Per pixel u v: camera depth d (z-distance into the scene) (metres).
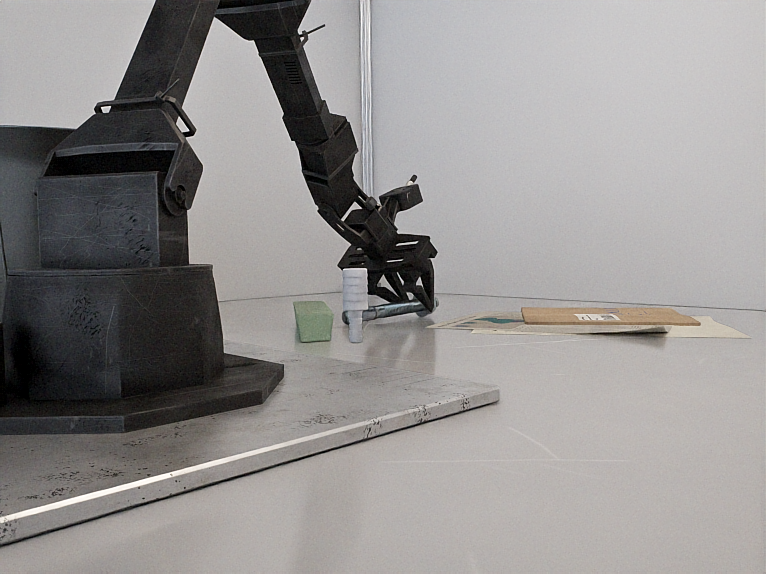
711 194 1.037
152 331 0.397
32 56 1.058
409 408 0.390
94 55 1.124
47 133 0.742
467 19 1.344
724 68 1.014
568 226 1.211
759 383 0.494
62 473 0.286
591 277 1.185
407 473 0.311
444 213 1.412
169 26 0.500
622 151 1.133
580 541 0.238
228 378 0.440
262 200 1.367
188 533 0.249
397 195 0.922
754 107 0.988
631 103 1.118
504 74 1.290
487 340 0.731
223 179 1.302
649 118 1.098
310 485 0.297
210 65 1.275
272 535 0.246
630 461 0.323
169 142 0.432
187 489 0.290
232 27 0.666
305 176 0.821
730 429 0.375
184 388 0.411
